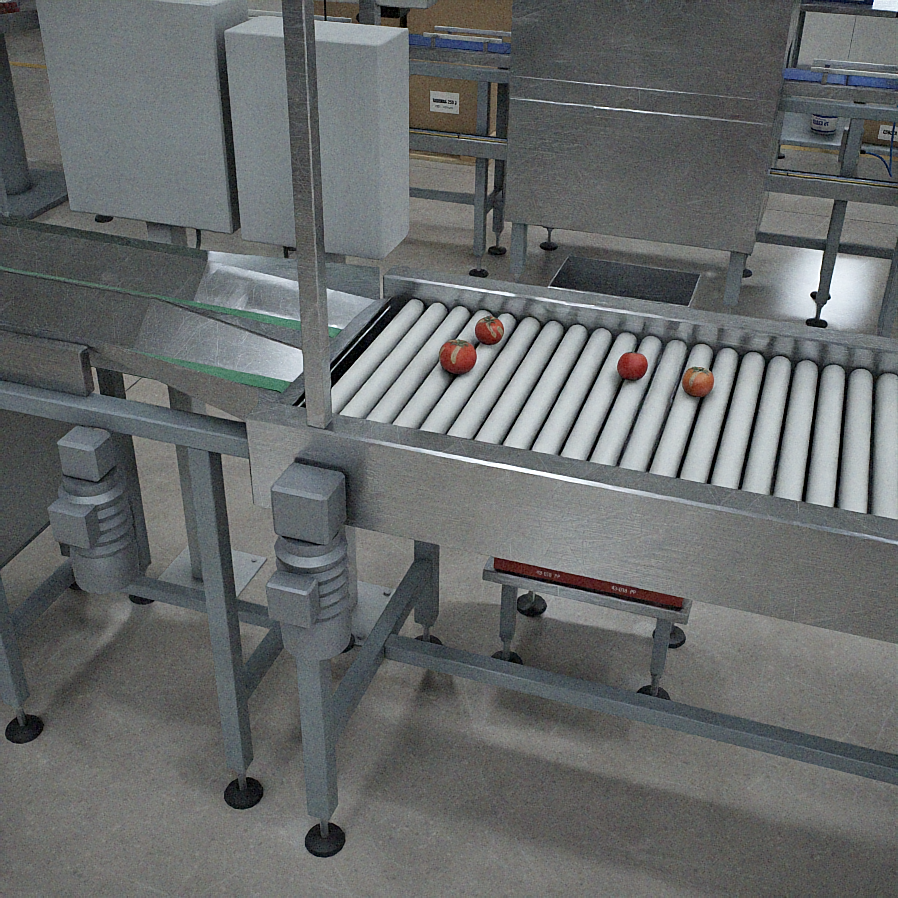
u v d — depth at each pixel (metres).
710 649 2.672
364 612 2.756
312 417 1.668
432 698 2.523
